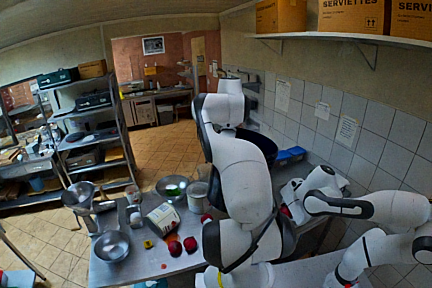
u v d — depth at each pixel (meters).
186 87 4.838
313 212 0.614
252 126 2.450
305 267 0.895
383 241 0.521
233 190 0.376
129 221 1.143
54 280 1.422
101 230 0.949
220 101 0.579
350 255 0.583
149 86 5.217
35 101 4.138
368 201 0.477
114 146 2.963
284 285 0.823
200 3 1.940
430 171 0.698
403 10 0.470
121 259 0.874
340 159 1.340
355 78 1.079
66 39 2.067
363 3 0.635
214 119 0.596
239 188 0.370
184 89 4.789
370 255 0.533
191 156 3.620
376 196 0.476
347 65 1.109
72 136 2.425
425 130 0.707
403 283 0.807
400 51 0.743
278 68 1.813
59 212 2.317
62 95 2.351
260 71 2.107
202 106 0.571
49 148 2.186
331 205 0.563
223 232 0.382
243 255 0.358
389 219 0.427
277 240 0.365
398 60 0.771
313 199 0.616
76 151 2.510
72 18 1.591
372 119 1.026
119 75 4.793
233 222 0.402
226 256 0.363
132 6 1.704
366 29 0.672
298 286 0.805
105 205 1.003
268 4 1.207
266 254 0.362
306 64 1.464
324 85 1.341
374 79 0.950
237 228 0.384
